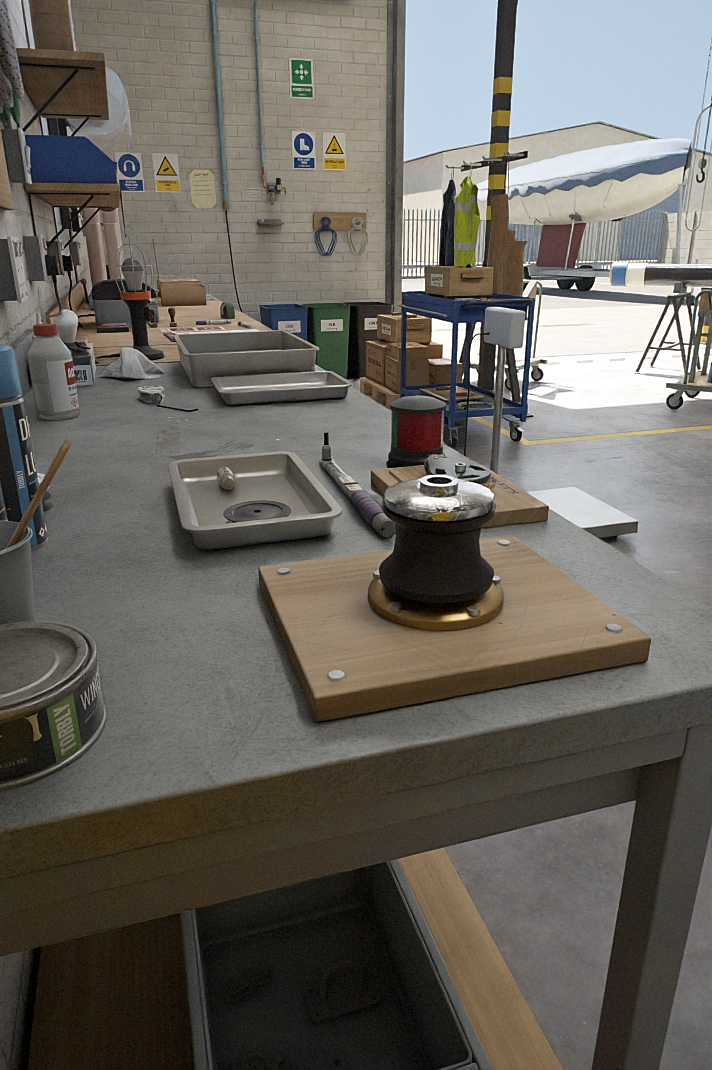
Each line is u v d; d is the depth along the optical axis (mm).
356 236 6892
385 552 704
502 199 4844
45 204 2712
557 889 1460
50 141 2107
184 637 597
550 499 3400
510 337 2814
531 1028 982
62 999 1023
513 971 1296
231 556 750
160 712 501
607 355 8225
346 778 460
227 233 6557
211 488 945
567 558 740
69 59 2026
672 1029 1200
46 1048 961
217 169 6356
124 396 1536
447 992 851
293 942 1098
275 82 6255
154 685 532
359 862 577
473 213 5357
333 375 1593
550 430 4990
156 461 1078
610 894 1448
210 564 732
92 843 422
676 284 6755
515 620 576
